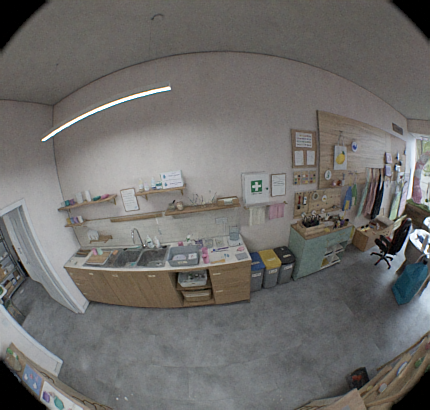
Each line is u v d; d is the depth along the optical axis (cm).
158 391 71.5
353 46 65.6
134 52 104.4
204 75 150.7
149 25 67.1
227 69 149.9
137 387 69.6
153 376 90.3
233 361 115.9
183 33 93.0
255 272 204.0
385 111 175.9
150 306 187.3
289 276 219.0
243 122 176.8
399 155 214.2
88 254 187.8
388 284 136.3
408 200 271.2
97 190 182.1
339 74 149.1
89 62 83.4
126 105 151.1
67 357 64.0
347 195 221.7
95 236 189.7
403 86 71.5
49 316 113.4
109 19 37.5
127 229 205.9
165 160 182.6
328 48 92.7
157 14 54.7
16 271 138.2
